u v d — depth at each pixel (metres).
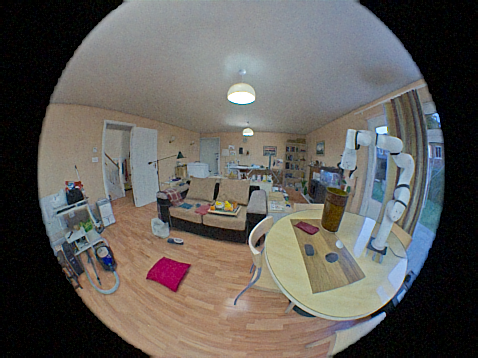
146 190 2.649
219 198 2.101
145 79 1.006
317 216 1.017
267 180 2.477
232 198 2.046
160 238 1.537
